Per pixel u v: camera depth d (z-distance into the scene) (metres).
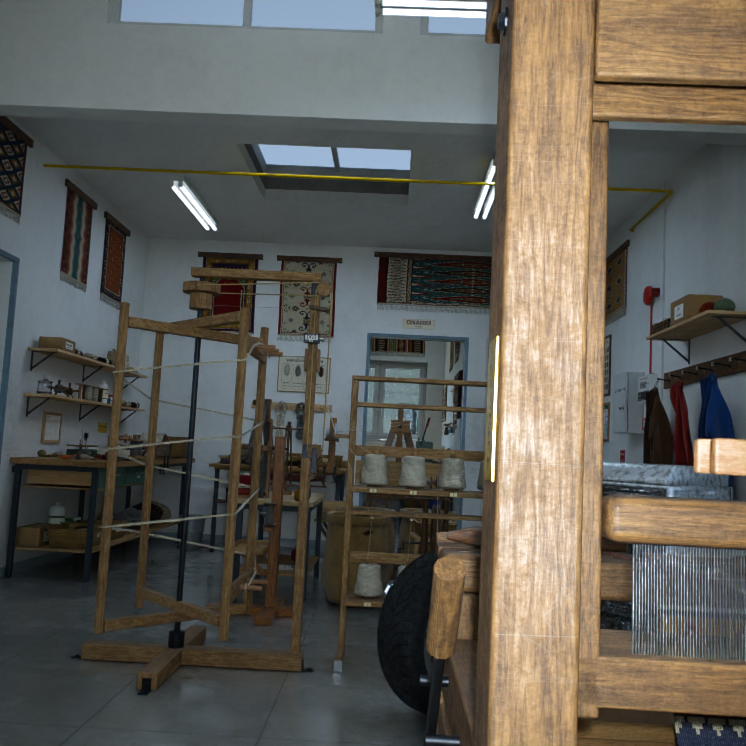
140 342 7.740
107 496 3.184
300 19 4.257
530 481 0.613
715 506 0.720
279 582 5.489
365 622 4.360
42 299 5.561
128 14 4.283
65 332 5.974
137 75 4.168
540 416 0.618
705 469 0.667
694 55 0.642
